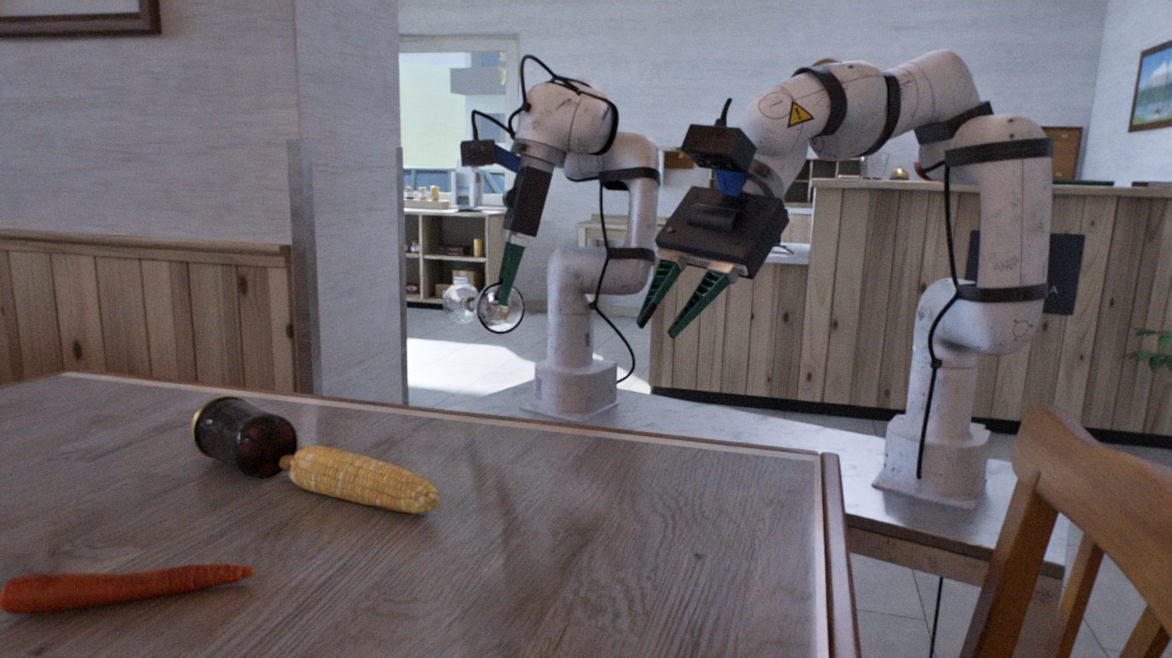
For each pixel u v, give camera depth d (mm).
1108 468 629
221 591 615
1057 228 3291
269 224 1762
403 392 2240
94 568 644
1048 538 744
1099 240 3259
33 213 1932
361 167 1939
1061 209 3273
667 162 5864
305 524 734
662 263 904
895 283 3502
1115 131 4670
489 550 693
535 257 6308
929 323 1008
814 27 5438
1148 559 547
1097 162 4920
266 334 1803
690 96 5746
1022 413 3470
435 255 6179
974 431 1066
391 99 2050
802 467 913
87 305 1924
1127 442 3408
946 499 1012
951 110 934
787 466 915
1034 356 3411
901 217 3441
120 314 1904
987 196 871
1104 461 638
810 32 5450
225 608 591
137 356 1916
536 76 6015
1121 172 4528
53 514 740
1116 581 2228
